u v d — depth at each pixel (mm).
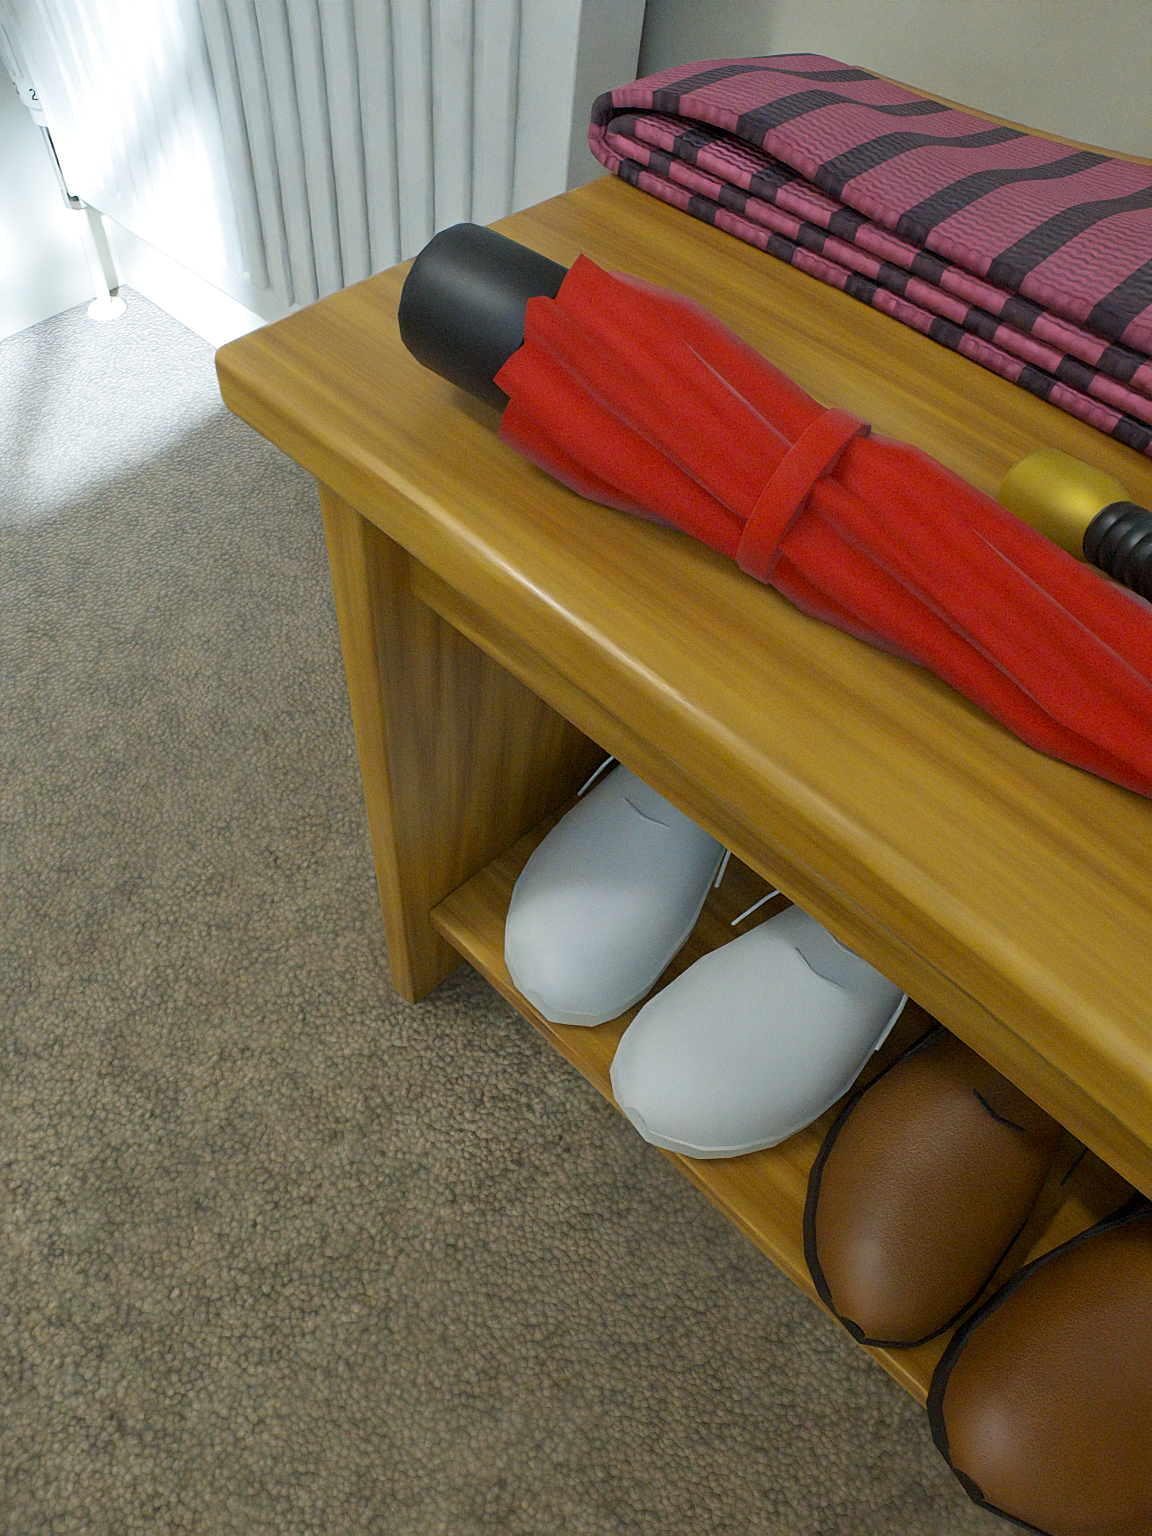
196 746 768
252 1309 562
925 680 226
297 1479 516
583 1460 524
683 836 514
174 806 739
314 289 728
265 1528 503
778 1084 465
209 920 690
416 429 269
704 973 499
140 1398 535
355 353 287
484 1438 530
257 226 731
